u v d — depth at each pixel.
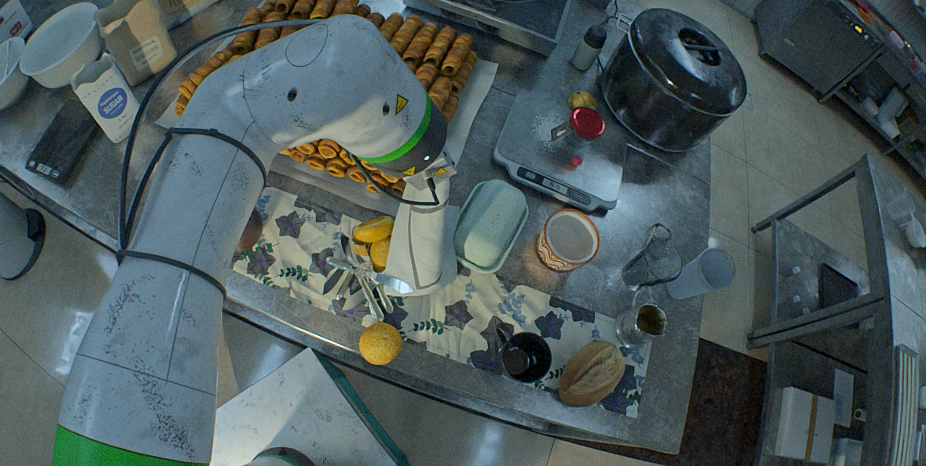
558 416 0.747
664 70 0.851
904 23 2.231
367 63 0.313
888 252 1.154
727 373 1.765
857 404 1.616
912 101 2.789
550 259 0.822
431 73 0.894
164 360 0.234
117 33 0.689
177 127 0.324
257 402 0.765
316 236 0.792
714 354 1.790
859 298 1.237
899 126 2.855
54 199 0.698
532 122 0.956
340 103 0.325
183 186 0.295
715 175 2.219
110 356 0.213
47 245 1.385
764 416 1.520
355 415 0.795
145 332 0.233
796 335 1.526
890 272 1.117
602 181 0.931
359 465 0.758
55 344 1.253
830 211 2.379
